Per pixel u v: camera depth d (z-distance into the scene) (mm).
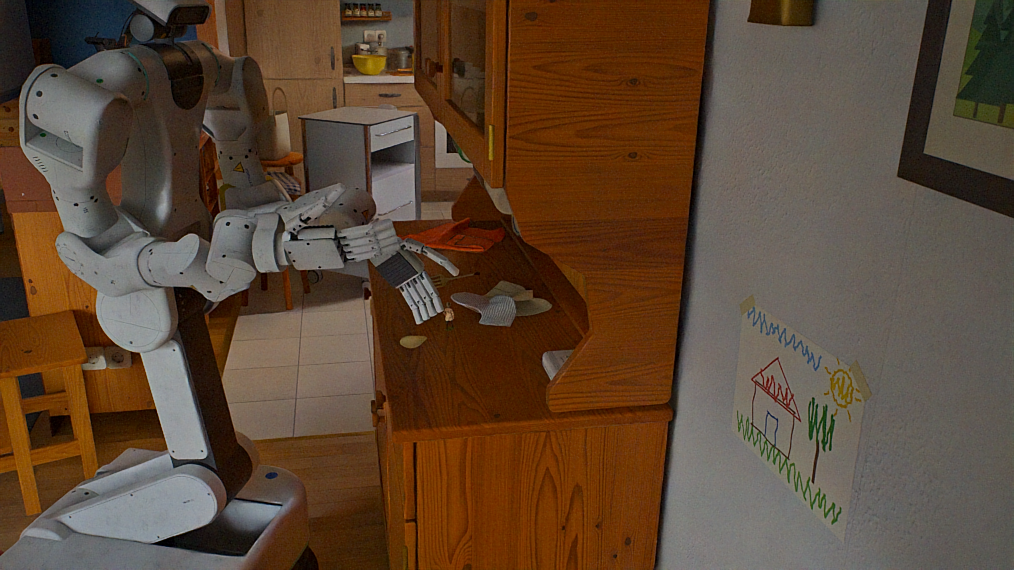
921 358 843
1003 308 735
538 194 1270
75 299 2811
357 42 6045
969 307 775
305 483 2718
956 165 758
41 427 3018
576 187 1278
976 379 771
